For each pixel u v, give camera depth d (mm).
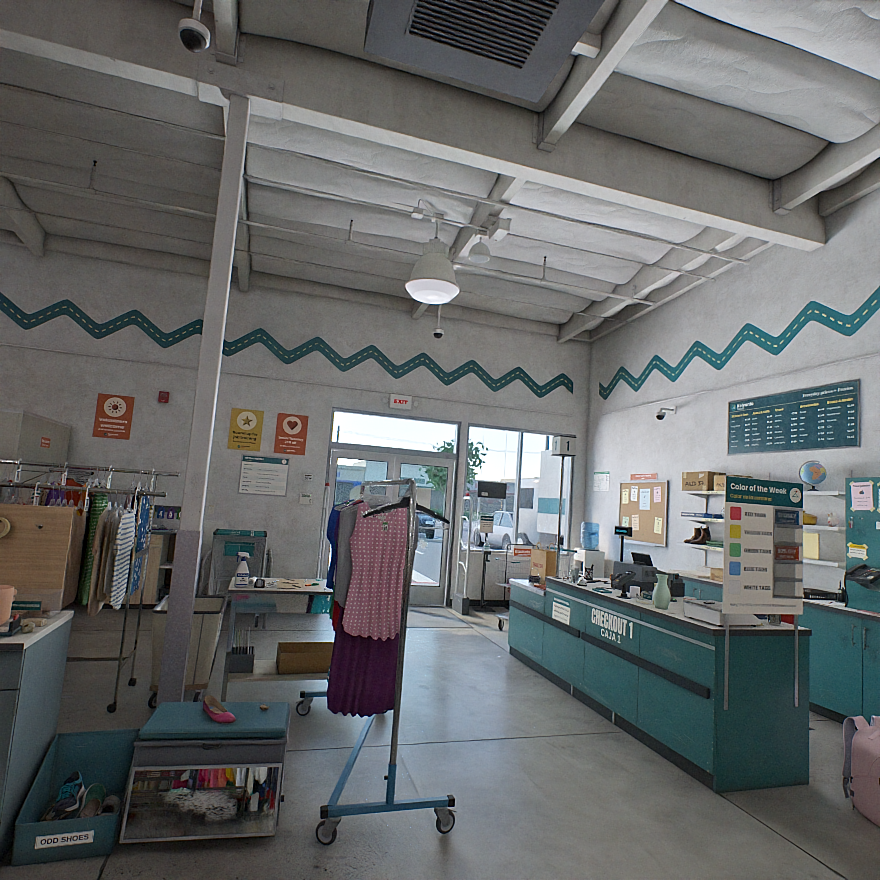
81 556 4274
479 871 2412
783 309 5993
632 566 4617
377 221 6416
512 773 3319
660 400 7754
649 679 3841
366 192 5858
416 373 8663
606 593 4497
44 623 2531
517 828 2755
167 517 7449
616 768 3480
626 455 8365
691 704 3460
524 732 3936
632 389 8386
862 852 2759
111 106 4896
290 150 5406
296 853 2446
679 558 7101
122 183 6094
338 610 3496
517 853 2556
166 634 3622
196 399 3792
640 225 6278
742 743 3331
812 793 3335
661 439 7653
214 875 2272
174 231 6990
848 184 5330
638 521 7918
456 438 8828
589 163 4849
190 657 3937
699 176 5195
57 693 2734
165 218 6763
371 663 3416
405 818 2773
